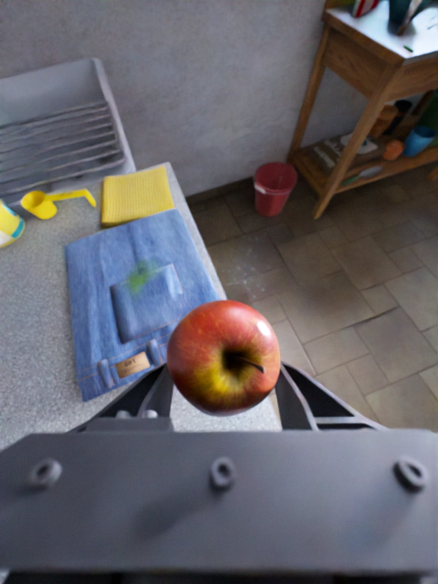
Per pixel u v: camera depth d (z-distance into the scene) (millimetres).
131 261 337
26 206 409
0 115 746
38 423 280
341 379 1095
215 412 89
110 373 271
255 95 1146
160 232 358
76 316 305
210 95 1074
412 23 827
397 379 1083
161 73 939
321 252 1410
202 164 1390
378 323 1203
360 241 1431
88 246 351
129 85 937
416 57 731
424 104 1506
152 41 848
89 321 298
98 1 726
